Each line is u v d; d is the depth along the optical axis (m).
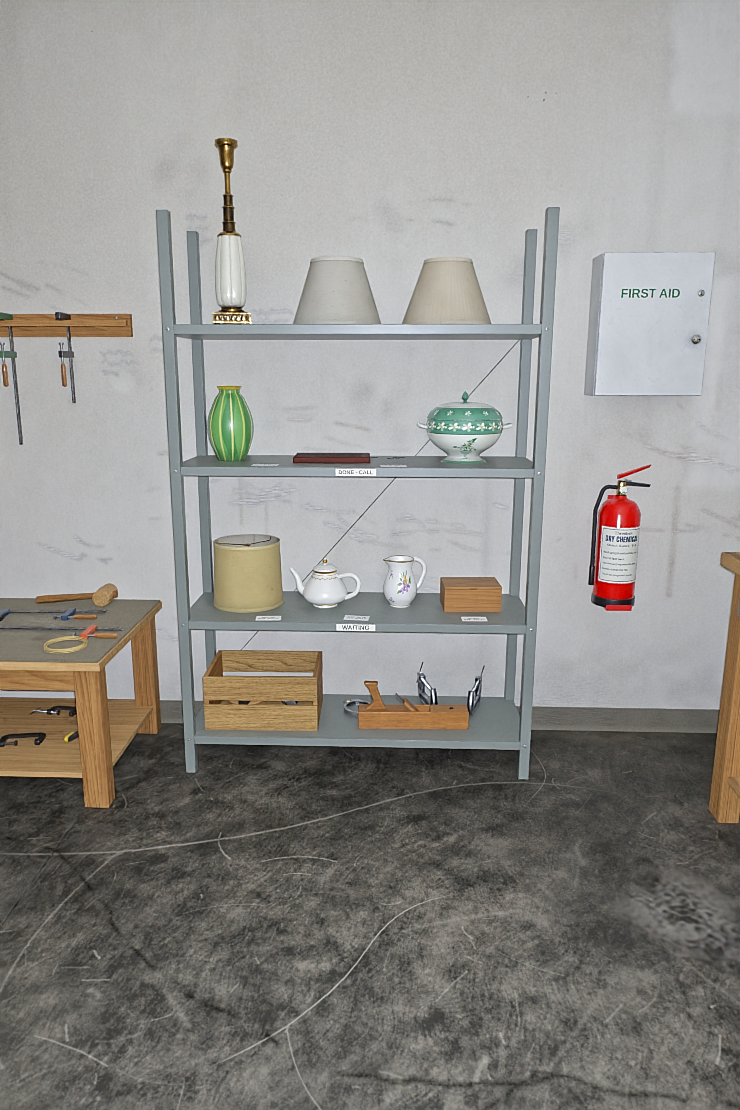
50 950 1.910
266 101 2.632
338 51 2.590
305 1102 1.511
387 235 2.713
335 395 2.843
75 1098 1.519
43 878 2.184
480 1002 1.753
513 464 2.595
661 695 3.054
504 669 3.055
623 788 2.664
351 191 2.685
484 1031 1.676
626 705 3.069
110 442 2.914
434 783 2.695
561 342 2.771
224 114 2.646
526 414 2.793
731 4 2.515
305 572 2.998
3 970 1.846
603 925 1.999
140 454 2.919
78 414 2.895
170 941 1.941
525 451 2.822
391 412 2.849
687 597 2.961
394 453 2.882
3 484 2.966
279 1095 1.526
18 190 2.727
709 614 2.973
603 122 2.607
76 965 1.862
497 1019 1.707
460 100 2.609
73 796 2.609
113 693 3.142
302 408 2.858
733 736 2.389
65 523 2.991
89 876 2.192
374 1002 1.753
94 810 2.525
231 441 2.634
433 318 2.450
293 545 2.975
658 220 2.668
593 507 2.898
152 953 1.901
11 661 2.400
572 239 2.693
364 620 2.647
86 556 3.017
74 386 2.841
